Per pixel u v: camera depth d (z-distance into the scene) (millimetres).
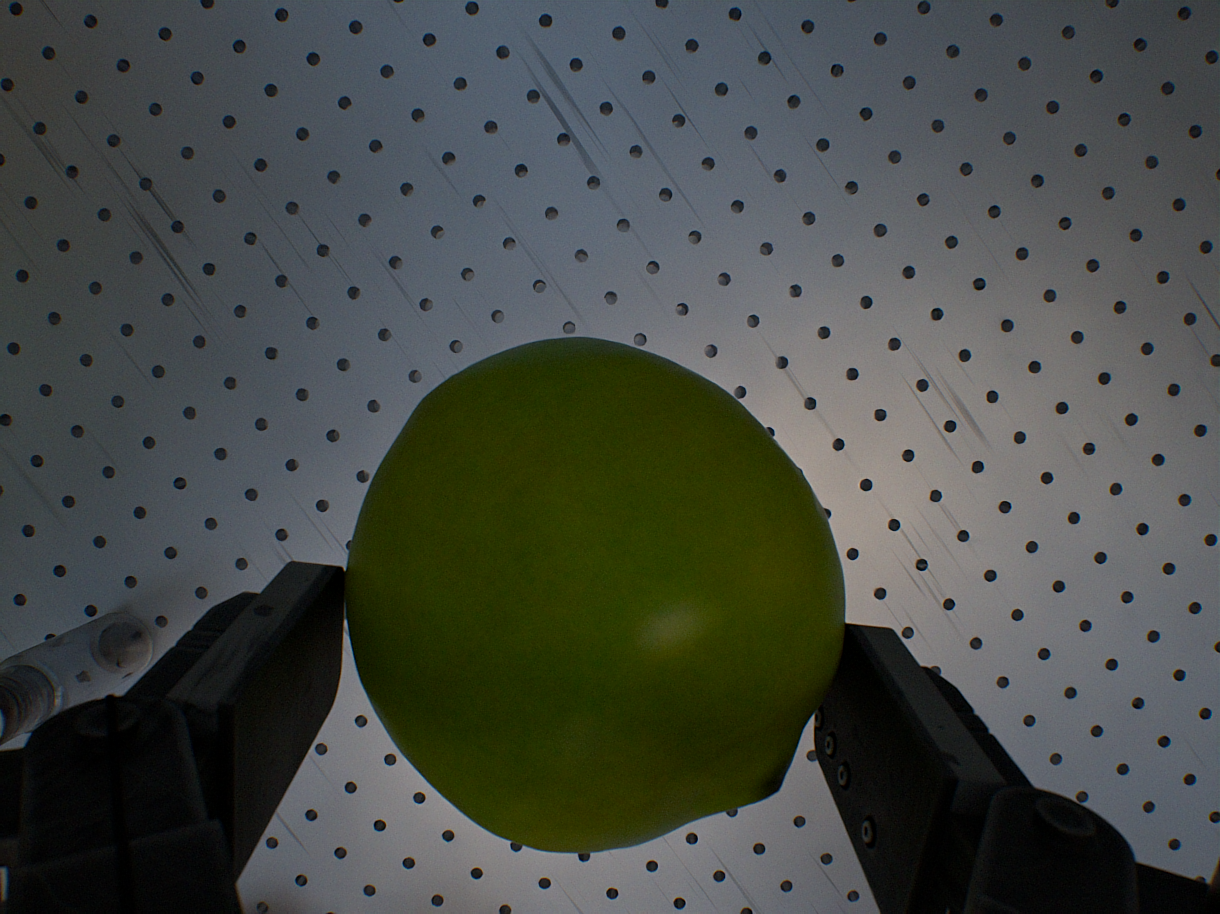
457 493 96
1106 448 414
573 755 89
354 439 410
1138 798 428
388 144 399
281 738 96
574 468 92
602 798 91
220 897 51
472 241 403
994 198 404
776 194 403
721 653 89
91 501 412
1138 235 408
